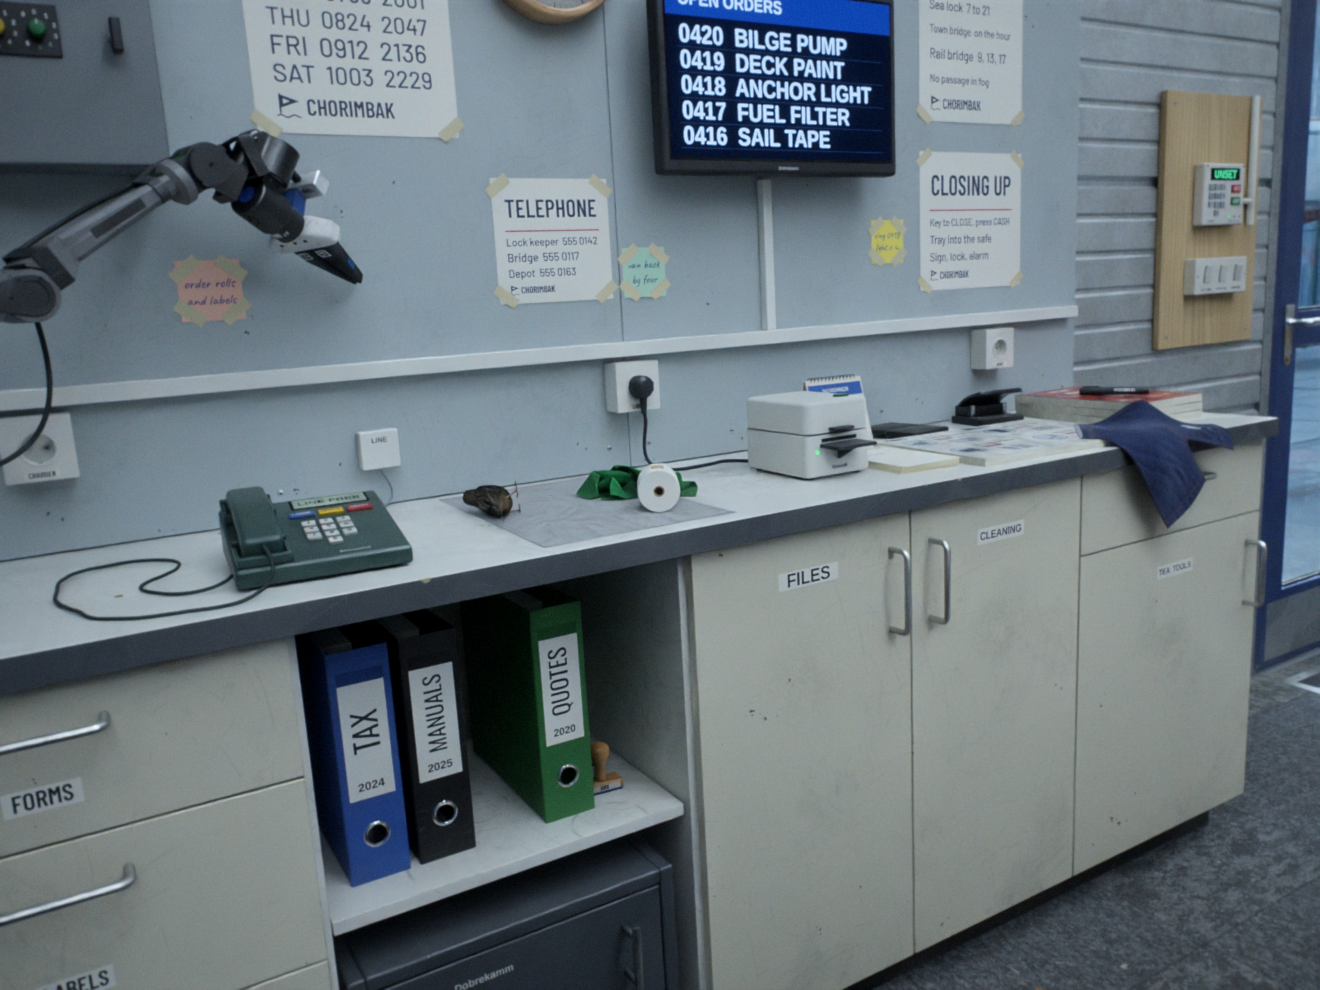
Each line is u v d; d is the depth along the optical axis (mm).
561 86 1698
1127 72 2424
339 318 1567
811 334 1998
